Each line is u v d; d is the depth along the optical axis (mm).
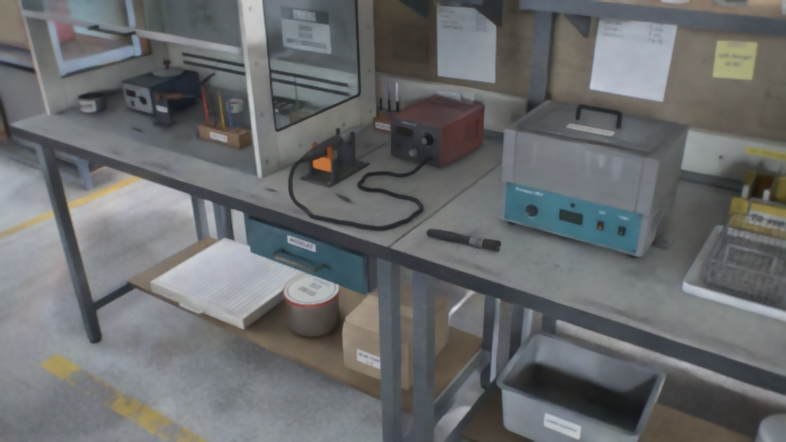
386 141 2087
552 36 1950
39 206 3772
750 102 1737
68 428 2299
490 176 1851
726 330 1245
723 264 1413
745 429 2253
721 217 1627
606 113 1559
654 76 1840
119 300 2960
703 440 1961
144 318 2842
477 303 2904
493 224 1612
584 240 1502
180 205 3759
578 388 2119
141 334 2746
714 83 1766
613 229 1453
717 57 1737
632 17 1528
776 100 1703
